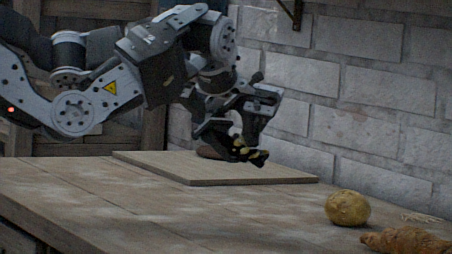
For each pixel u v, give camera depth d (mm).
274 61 2574
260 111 1606
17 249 1978
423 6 2148
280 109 2552
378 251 1769
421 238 1716
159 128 2983
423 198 2141
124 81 1459
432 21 2132
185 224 1862
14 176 2169
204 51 1526
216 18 1508
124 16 2940
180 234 1788
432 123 2128
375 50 2268
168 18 1513
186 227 1840
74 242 1734
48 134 1476
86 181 2176
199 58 1574
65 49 1830
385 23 2244
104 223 1823
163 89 1509
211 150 2485
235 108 1748
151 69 1478
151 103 1512
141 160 2385
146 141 2981
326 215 1948
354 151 2330
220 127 1792
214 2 2758
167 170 2286
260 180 2285
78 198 2007
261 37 2622
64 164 2347
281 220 1954
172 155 2485
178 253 1662
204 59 1572
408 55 2190
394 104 2217
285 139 2543
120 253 1635
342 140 2357
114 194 2069
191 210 1979
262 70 2627
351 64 2342
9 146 2824
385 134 2239
